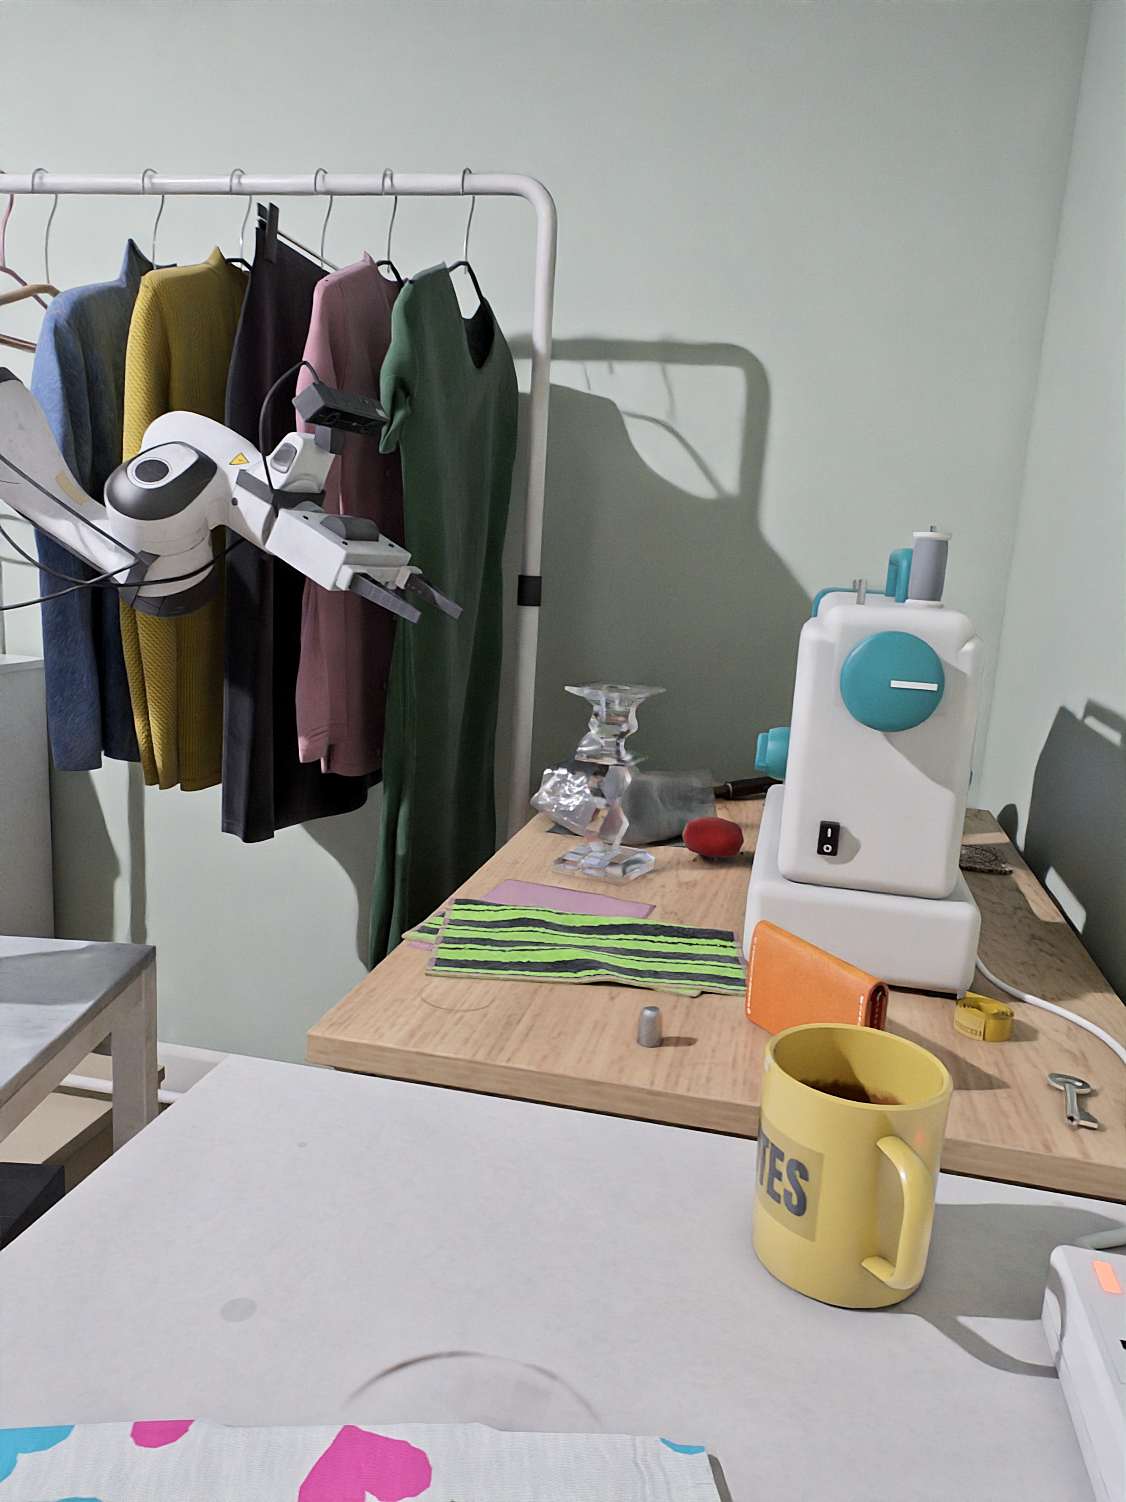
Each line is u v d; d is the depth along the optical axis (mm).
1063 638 1216
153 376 1287
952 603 1611
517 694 1481
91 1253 486
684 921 955
